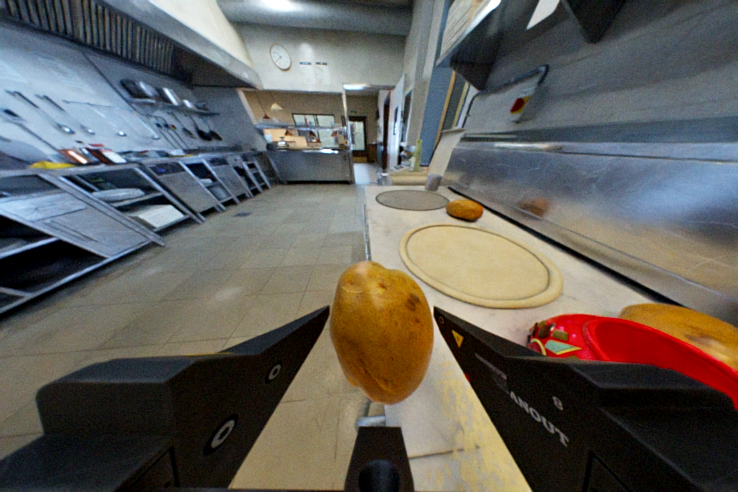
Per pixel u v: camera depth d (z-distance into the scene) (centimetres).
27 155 125.2
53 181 100.6
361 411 22.6
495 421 5.7
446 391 15.1
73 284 115.3
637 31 43.2
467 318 21.5
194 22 156.8
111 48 165.7
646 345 14.4
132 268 130.4
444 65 91.9
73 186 112.9
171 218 169.1
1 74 121.4
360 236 180.0
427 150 218.6
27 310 97.5
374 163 805.8
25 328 88.4
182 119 243.4
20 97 127.7
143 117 199.6
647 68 42.1
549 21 58.0
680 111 38.2
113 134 174.4
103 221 119.0
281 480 50.0
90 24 149.5
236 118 290.7
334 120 702.9
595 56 51.1
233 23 208.2
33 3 123.5
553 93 62.7
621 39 45.9
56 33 138.9
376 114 636.4
